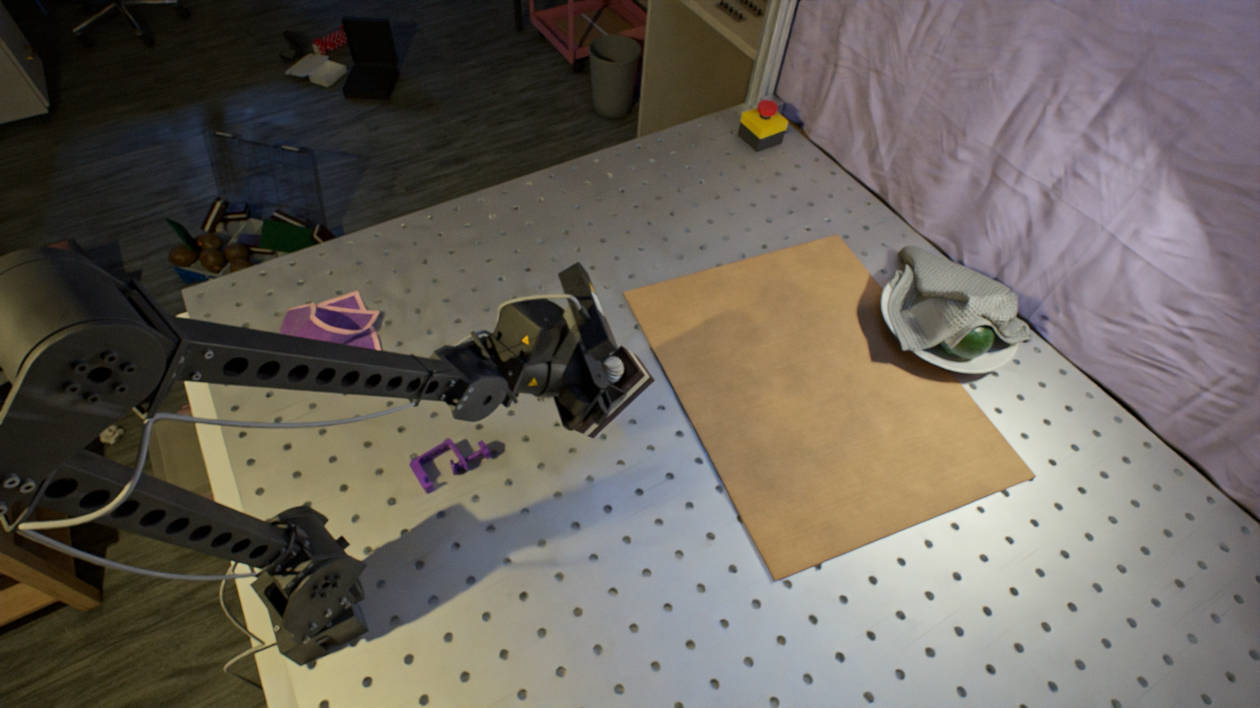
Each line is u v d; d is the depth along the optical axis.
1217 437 0.949
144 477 0.505
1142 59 0.851
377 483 0.933
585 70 3.184
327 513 0.905
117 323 0.370
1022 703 0.794
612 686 0.791
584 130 2.913
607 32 3.216
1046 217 1.037
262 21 3.351
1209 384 0.928
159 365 0.403
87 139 2.775
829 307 1.141
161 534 0.520
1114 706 0.807
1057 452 0.995
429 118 2.929
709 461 0.968
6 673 1.607
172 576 0.528
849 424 1.007
